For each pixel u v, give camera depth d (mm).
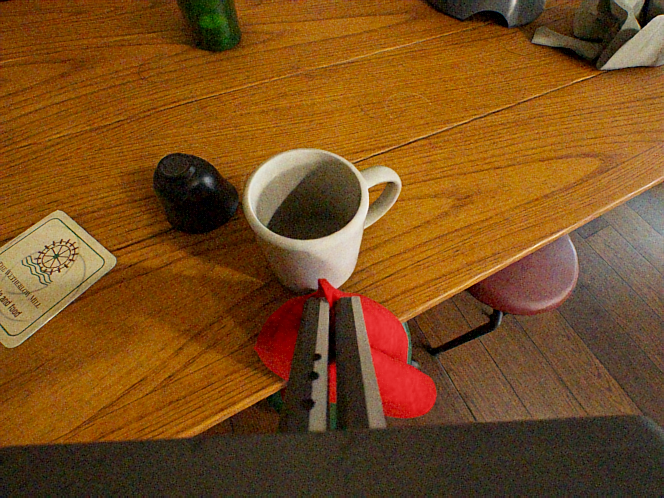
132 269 245
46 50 377
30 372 206
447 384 891
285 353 113
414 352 930
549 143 338
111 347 216
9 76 350
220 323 228
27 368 207
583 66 414
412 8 468
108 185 283
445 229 277
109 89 347
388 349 174
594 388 904
